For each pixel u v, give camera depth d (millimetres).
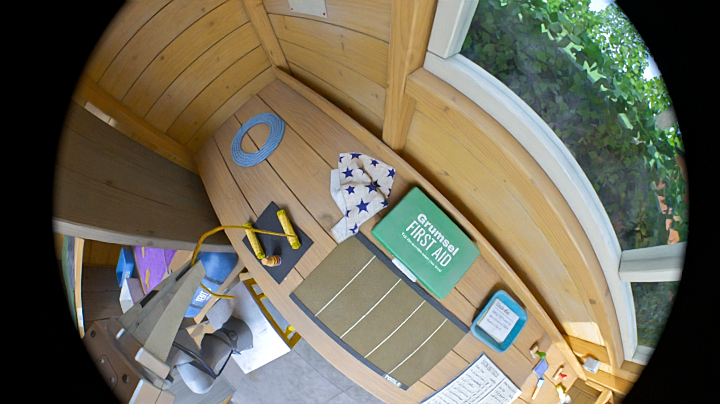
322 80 627
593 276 165
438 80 257
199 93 489
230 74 547
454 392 367
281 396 1019
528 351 387
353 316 458
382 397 384
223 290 781
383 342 436
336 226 511
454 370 400
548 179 212
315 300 469
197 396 591
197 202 567
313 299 470
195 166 661
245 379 1045
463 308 455
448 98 246
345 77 506
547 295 430
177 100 414
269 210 533
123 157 222
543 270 391
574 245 188
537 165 218
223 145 611
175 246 348
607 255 144
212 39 354
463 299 462
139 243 220
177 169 530
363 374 410
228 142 613
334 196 536
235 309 616
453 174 494
